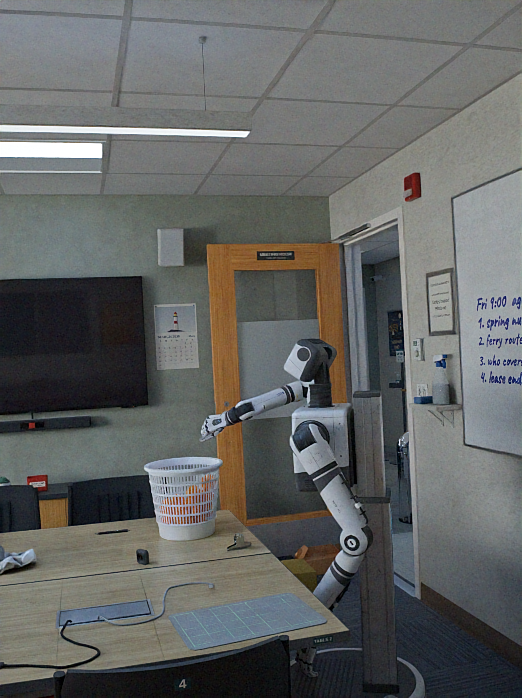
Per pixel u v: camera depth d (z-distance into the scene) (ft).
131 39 7.269
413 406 11.131
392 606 7.234
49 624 5.680
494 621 9.893
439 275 10.943
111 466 14.241
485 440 9.868
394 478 23.278
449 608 11.131
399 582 13.013
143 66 7.987
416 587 12.197
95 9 6.573
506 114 9.035
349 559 6.645
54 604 6.153
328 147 11.704
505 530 9.550
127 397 14.090
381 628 7.260
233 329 14.274
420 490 11.980
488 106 9.418
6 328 13.486
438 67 8.419
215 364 14.160
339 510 6.658
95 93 8.730
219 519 9.083
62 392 13.754
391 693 7.226
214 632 5.361
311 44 7.631
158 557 7.488
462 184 10.186
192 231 14.735
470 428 10.244
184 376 14.659
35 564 7.410
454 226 10.376
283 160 12.388
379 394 7.282
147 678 3.870
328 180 14.054
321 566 13.764
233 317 14.277
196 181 13.588
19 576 7.008
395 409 27.917
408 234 11.943
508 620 9.550
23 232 13.830
